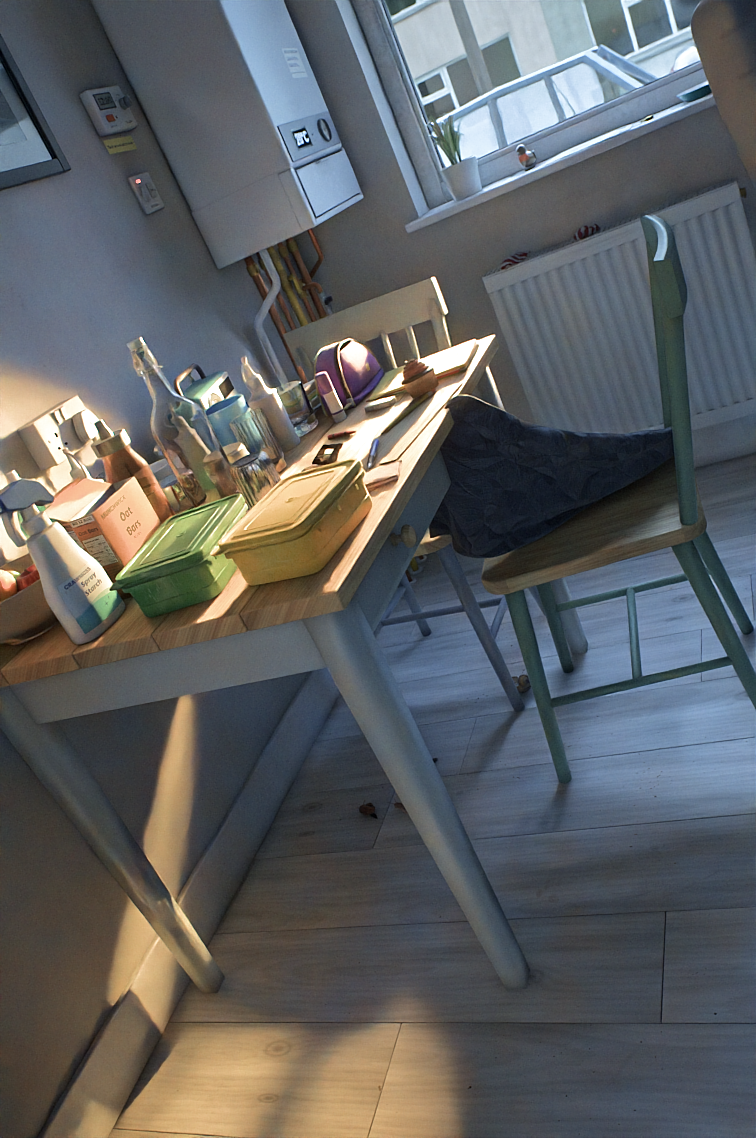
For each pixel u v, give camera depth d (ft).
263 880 6.200
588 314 8.232
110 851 4.990
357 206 8.634
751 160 4.204
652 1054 4.059
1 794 4.793
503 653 7.457
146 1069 5.176
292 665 3.967
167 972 5.493
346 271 8.986
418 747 4.064
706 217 7.549
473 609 6.410
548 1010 4.460
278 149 7.092
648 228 5.164
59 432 5.523
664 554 7.779
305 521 3.643
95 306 6.271
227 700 6.638
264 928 5.786
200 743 6.276
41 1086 4.638
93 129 6.665
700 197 7.486
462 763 6.430
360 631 3.802
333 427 5.739
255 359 7.996
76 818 4.914
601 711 6.293
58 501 4.447
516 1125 4.032
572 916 4.891
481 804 5.966
